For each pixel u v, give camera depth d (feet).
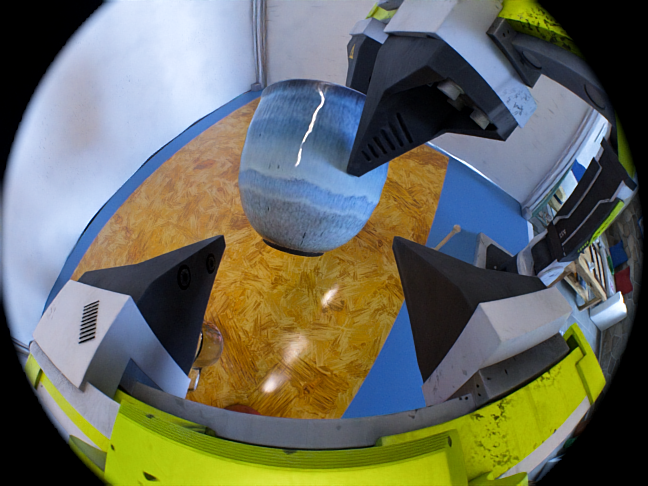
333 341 1.024
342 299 1.132
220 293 1.091
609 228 3.809
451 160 1.832
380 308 1.119
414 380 0.940
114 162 1.234
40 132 0.368
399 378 0.946
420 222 1.412
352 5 1.124
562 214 0.584
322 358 0.980
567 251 0.552
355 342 1.027
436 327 0.186
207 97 1.800
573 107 0.616
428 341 0.198
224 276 1.139
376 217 1.399
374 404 0.878
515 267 0.976
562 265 0.653
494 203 1.621
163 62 1.095
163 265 0.191
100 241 1.143
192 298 0.224
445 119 0.207
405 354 1.009
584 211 0.428
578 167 4.211
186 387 0.179
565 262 0.625
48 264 0.790
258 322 1.040
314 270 1.198
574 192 0.476
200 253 0.249
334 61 1.719
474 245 1.371
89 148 0.926
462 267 0.198
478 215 1.518
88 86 0.598
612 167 0.193
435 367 0.174
